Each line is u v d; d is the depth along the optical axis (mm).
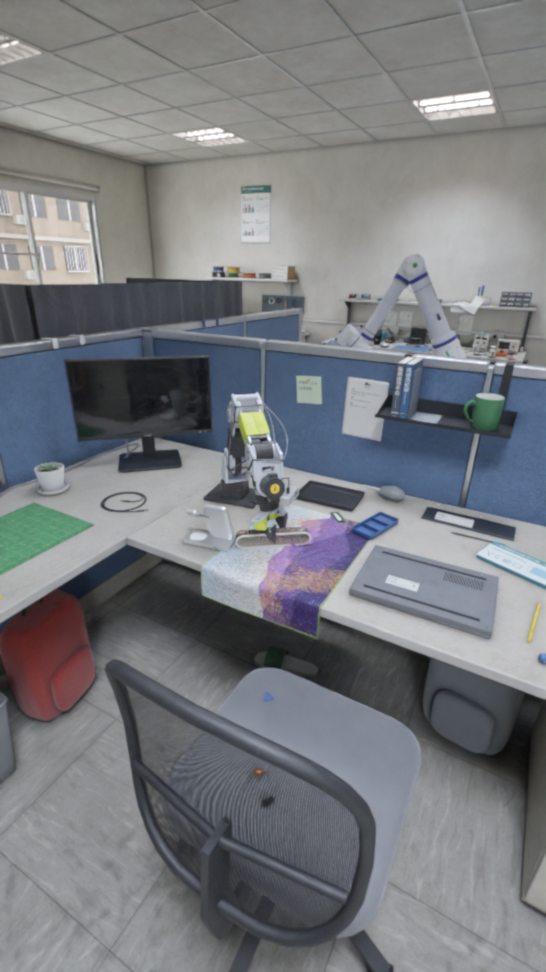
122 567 2221
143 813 839
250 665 1866
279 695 1184
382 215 4952
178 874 796
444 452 1564
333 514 1469
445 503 1627
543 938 1115
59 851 1260
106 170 5615
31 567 1186
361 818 543
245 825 703
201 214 5948
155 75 3237
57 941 1092
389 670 1857
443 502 1630
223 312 2740
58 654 1559
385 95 3509
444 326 2907
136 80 3331
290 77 3210
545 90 3350
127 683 601
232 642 1979
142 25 2573
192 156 5557
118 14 2466
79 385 1638
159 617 2111
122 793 1402
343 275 5371
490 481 1526
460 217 4624
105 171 5606
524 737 1599
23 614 1517
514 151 4243
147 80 3316
